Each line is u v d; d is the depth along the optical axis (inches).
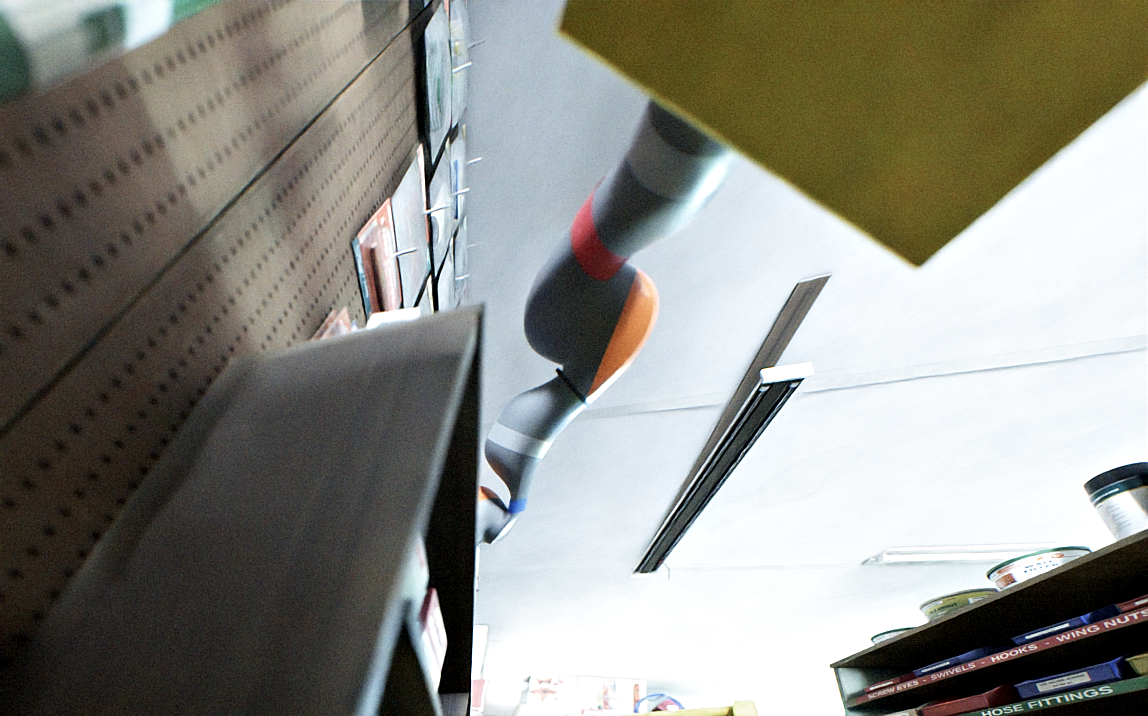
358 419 11.34
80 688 9.06
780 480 74.87
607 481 81.09
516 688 210.96
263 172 16.15
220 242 14.51
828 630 117.52
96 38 7.65
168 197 12.34
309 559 9.12
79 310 10.45
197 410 14.33
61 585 11.03
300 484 10.58
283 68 16.27
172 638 9.06
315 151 19.13
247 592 9.13
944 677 39.10
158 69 11.48
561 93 39.50
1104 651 32.05
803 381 59.26
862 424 63.54
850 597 102.44
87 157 10.11
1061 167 38.98
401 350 12.57
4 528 9.60
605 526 92.74
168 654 8.85
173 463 12.93
